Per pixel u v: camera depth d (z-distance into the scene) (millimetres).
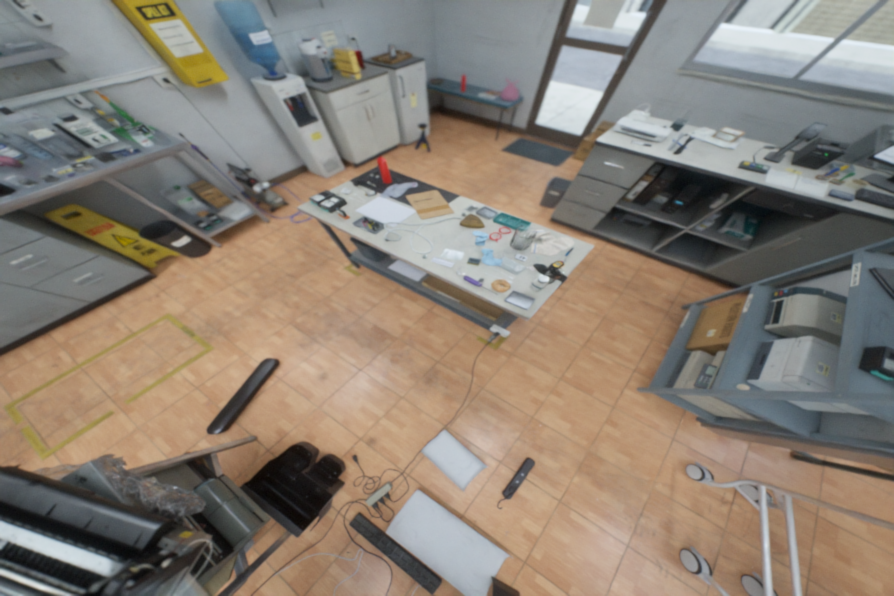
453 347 1761
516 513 1292
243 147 2280
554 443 1458
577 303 1958
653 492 1342
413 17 2566
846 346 870
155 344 1758
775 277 1383
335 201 1349
